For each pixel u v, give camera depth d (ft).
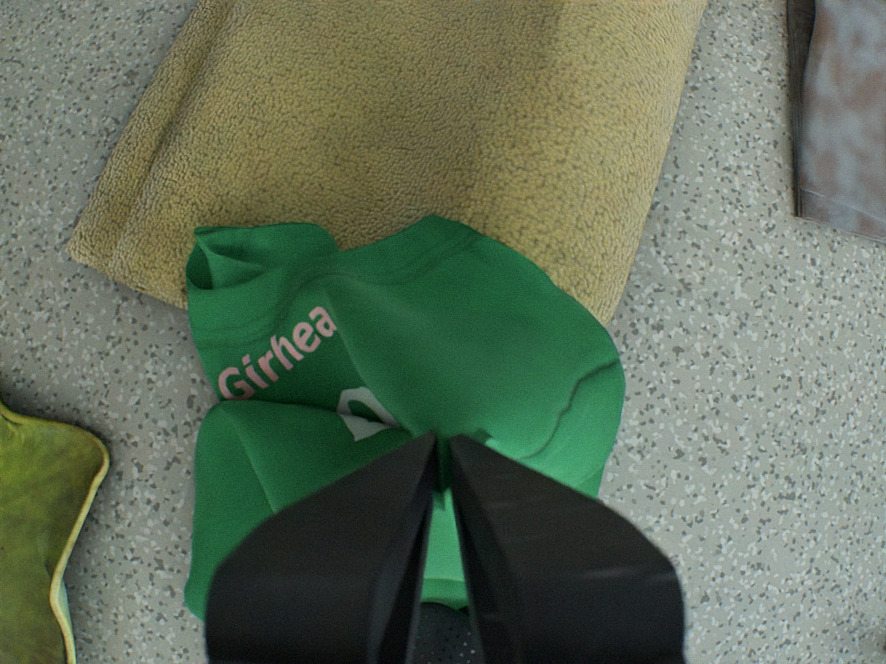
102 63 0.902
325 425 0.700
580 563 0.237
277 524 0.279
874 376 0.889
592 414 0.627
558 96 0.749
